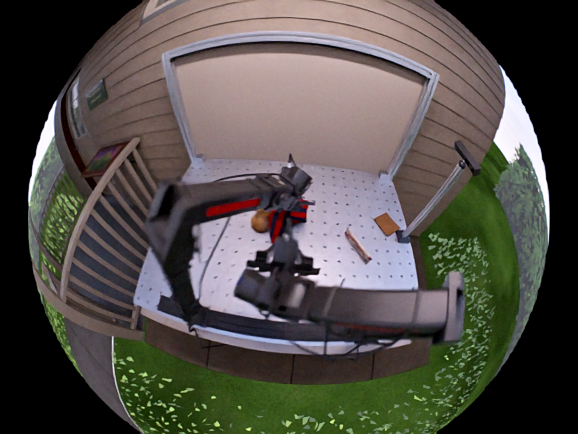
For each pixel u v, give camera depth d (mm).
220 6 341
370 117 669
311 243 684
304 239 693
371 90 567
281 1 348
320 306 237
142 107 751
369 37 447
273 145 854
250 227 711
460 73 384
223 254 643
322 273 621
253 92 632
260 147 868
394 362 972
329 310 226
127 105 706
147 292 528
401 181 1095
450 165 887
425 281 1351
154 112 793
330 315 221
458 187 1010
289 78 576
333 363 1015
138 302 498
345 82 562
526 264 890
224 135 814
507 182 1866
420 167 962
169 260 226
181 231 219
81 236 1368
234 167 898
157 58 509
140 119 814
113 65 403
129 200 1595
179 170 1210
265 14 407
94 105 581
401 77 483
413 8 183
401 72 465
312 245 680
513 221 1627
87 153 1118
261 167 901
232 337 488
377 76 511
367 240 698
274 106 684
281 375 962
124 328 777
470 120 576
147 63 513
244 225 715
